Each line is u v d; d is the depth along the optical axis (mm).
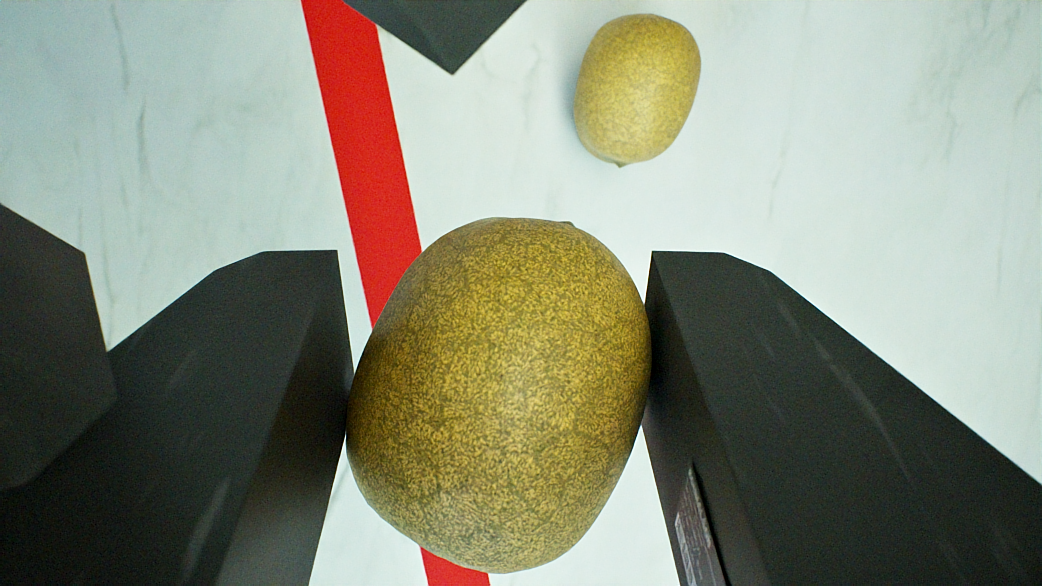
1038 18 288
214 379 75
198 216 247
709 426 72
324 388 90
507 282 83
